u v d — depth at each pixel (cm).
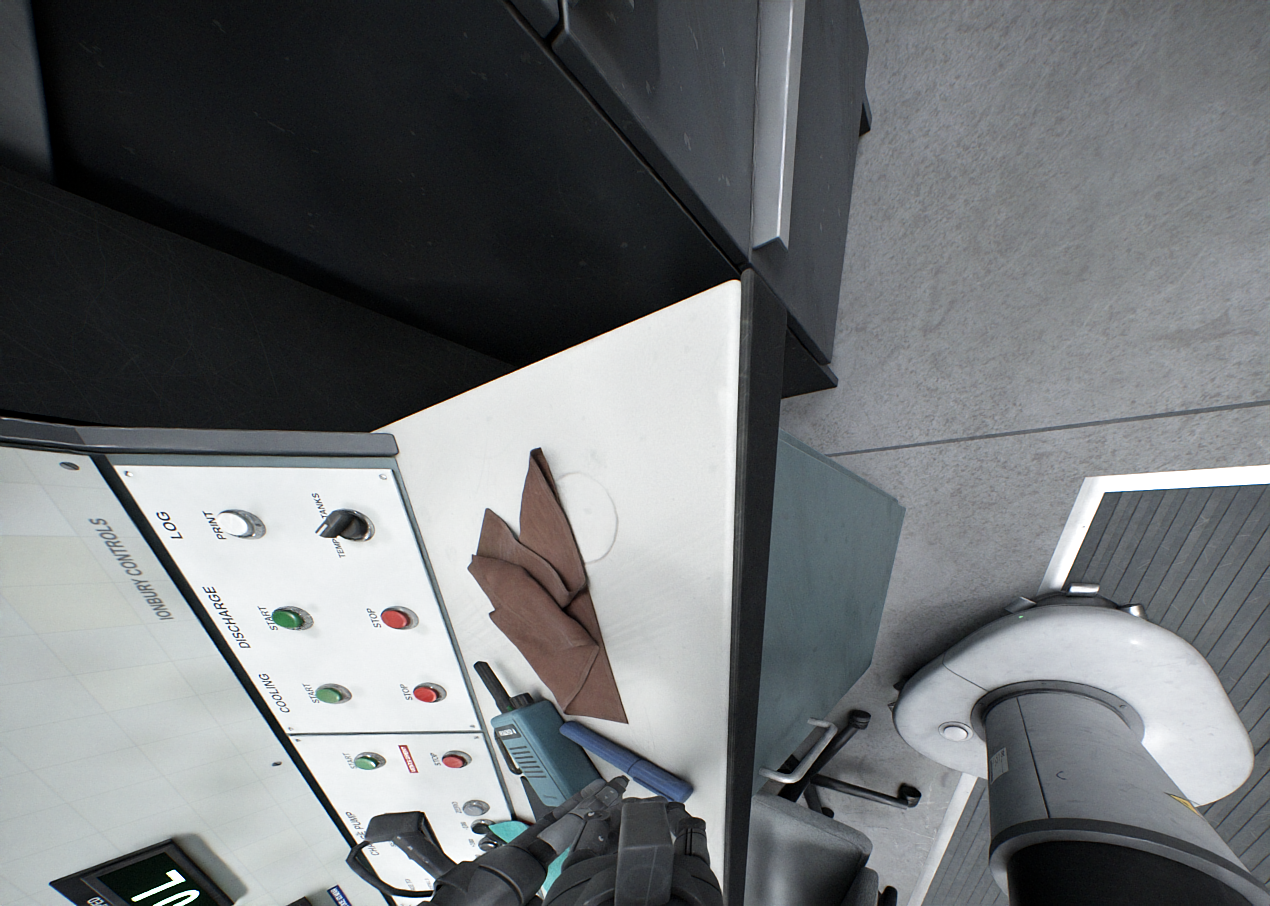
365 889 52.4
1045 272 54.9
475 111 27.2
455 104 26.7
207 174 31.9
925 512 74.0
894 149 58.2
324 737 41.9
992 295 58.5
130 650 32.3
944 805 95.6
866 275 65.4
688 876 11.9
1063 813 29.3
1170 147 46.2
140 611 32.2
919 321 64.0
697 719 22.7
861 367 70.7
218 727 37.5
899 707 66.1
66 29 22.9
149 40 23.4
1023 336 58.4
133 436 28.0
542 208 35.0
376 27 22.8
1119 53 45.6
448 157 30.4
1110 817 27.7
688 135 31.4
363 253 40.5
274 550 32.7
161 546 32.4
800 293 51.2
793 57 34.6
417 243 39.1
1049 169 51.4
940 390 66.0
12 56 23.6
